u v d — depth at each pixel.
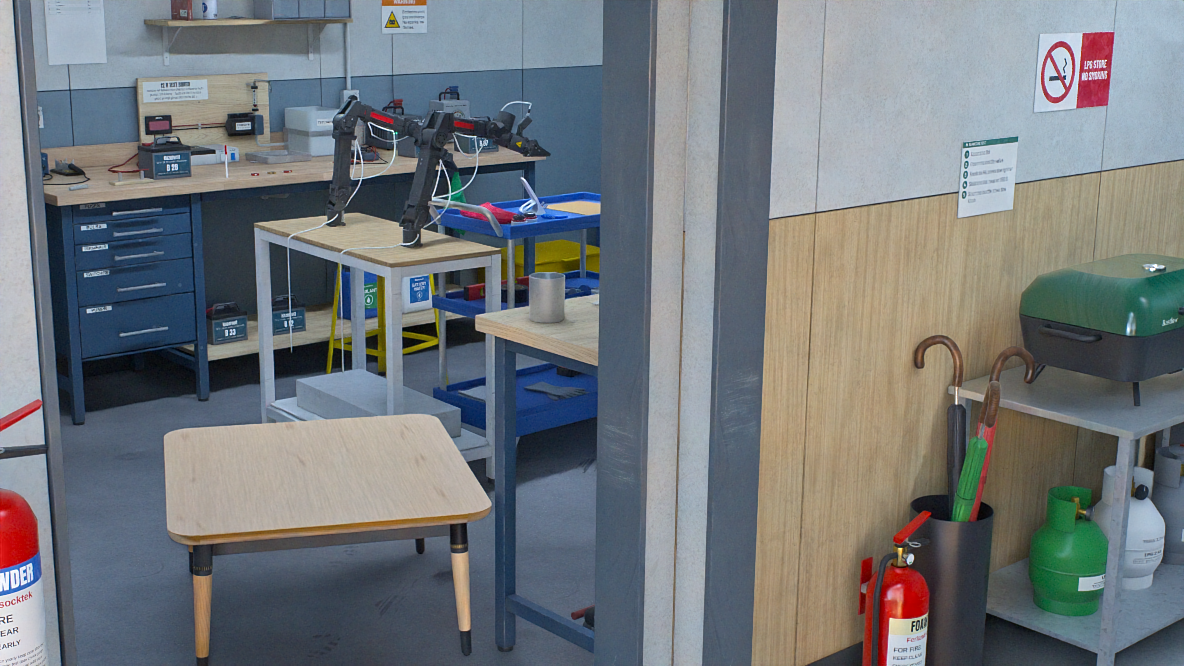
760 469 3.573
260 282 5.695
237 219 7.060
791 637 3.769
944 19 3.716
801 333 3.580
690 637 3.436
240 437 4.497
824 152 3.515
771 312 3.496
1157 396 3.935
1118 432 3.660
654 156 3.165
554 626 3.927
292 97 7.130
